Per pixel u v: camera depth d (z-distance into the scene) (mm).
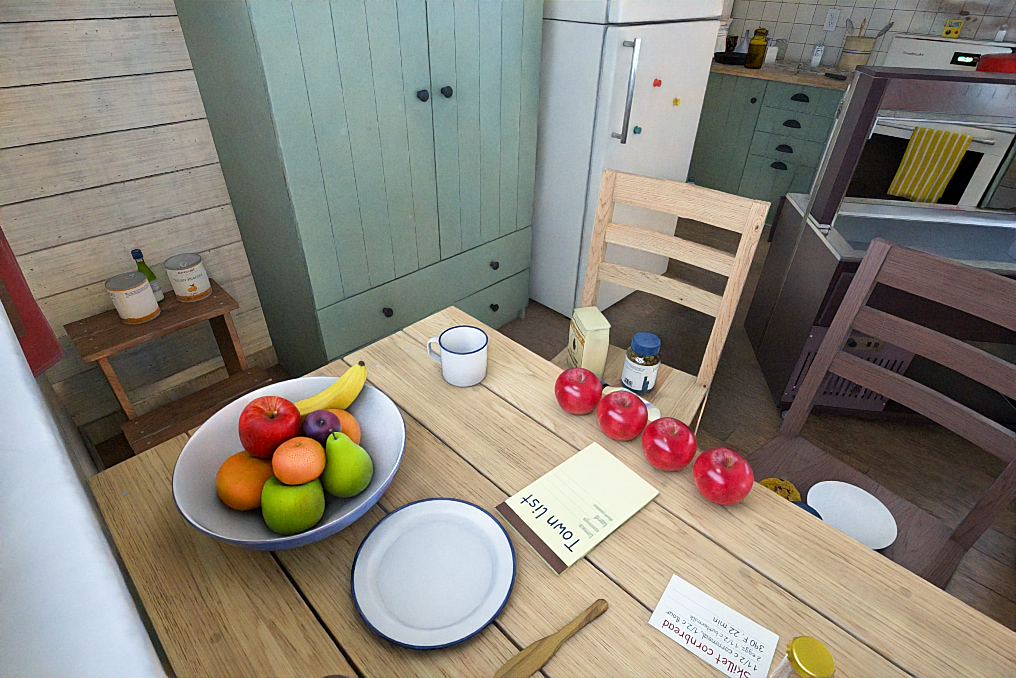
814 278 1738
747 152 3365
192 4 1383
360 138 1502
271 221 1605
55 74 1355
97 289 1627
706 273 2938
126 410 1541
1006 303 908
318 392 813
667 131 2239
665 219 2575
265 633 590
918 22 2971
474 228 1989
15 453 338
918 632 605
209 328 1934
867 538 1036
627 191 1344
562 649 583
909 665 575
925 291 995
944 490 1723
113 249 1613
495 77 1757
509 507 727
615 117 1933
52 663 238
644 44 1874
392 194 1661
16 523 296
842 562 676
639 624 607
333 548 678
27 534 291
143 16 1439
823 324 1666
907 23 3006
